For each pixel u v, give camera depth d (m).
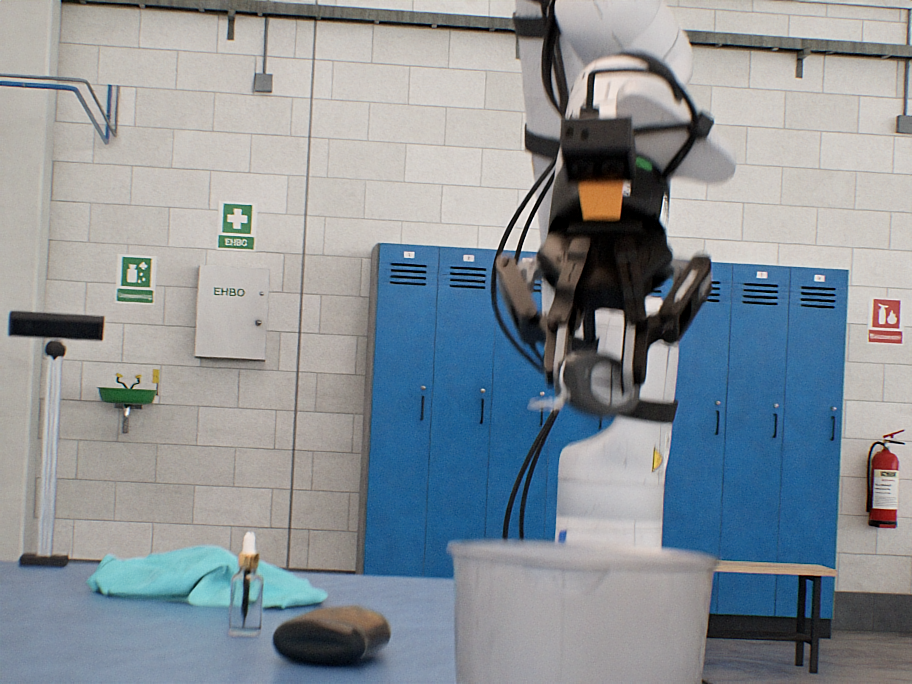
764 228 11.129
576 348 1.790
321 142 10.905
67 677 1.752
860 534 11.151
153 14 10.832
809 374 10.628
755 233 11.124
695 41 10.974
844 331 10.650
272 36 10.890
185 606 2.357
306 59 10.905
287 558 10.850
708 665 9.288
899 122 11.156
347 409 10.894
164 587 2.406
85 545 10.750
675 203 11.084
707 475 10.567
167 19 10.838
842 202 11.173
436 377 10.441
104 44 10.804
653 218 1.307
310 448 10.872
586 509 1.785
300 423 10.869
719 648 9.974
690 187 11.093
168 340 10.810
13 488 10.238
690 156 1.320
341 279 10.903
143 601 2.388
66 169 10.774
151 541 10.783
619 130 1.239
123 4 10.785
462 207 10.972
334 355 10.893
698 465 10.564
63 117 10.777
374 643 1.929
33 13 10.287
